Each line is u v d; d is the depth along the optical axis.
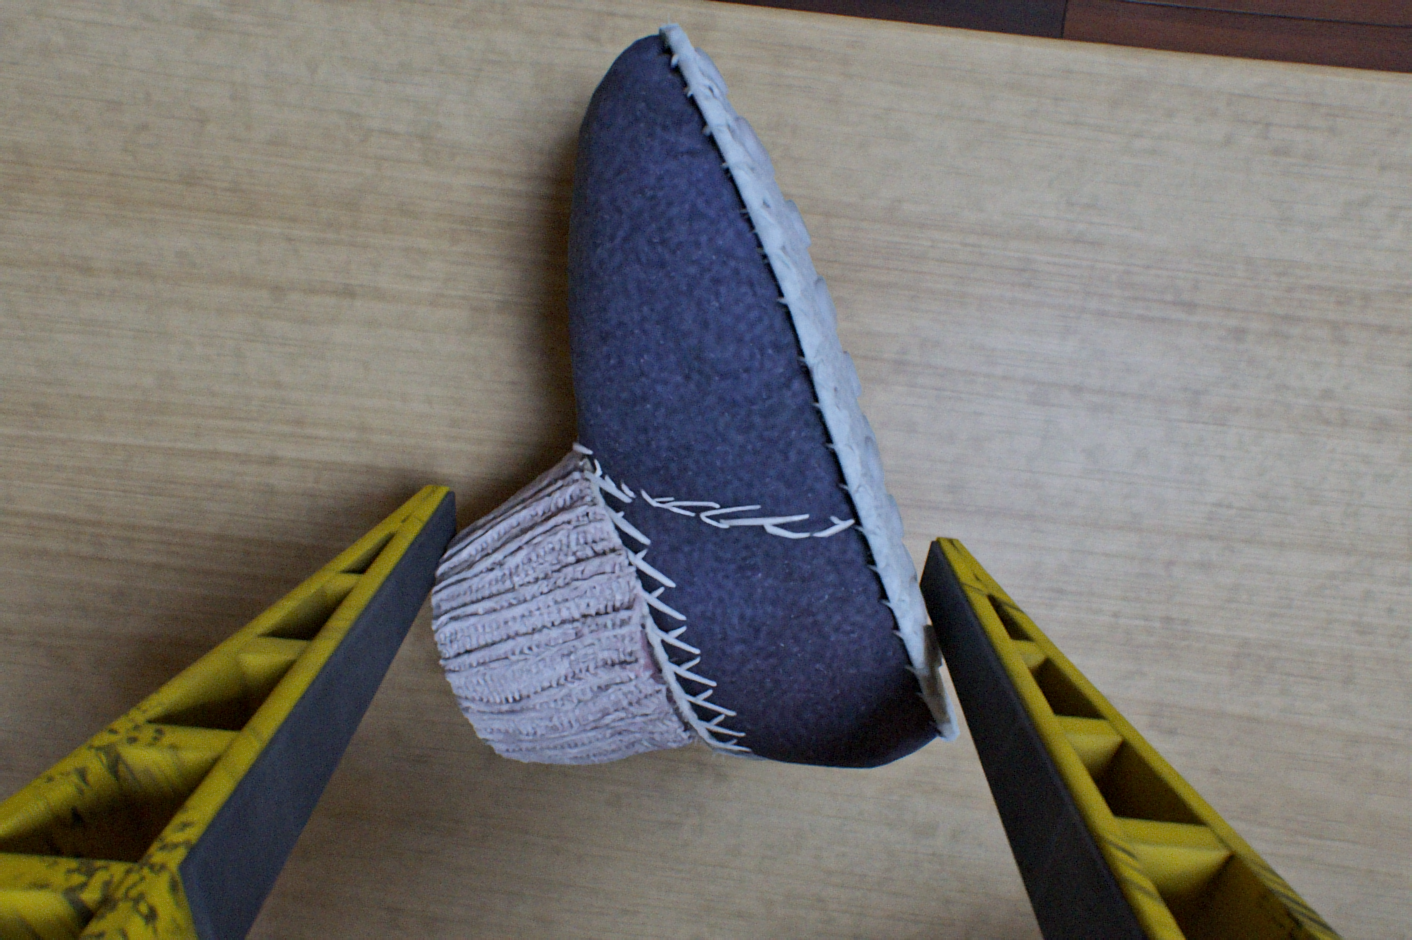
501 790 0.171
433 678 0.168
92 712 0.169
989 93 0.152
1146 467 0.161
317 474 0.162
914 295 0.157
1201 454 0.160
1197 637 0.165
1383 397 0.159
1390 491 0.161
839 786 0.170
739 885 0.173
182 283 0.157
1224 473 0.161
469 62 0.151
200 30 0.151
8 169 0.155
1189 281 0.156
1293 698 0.167
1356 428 0.160
